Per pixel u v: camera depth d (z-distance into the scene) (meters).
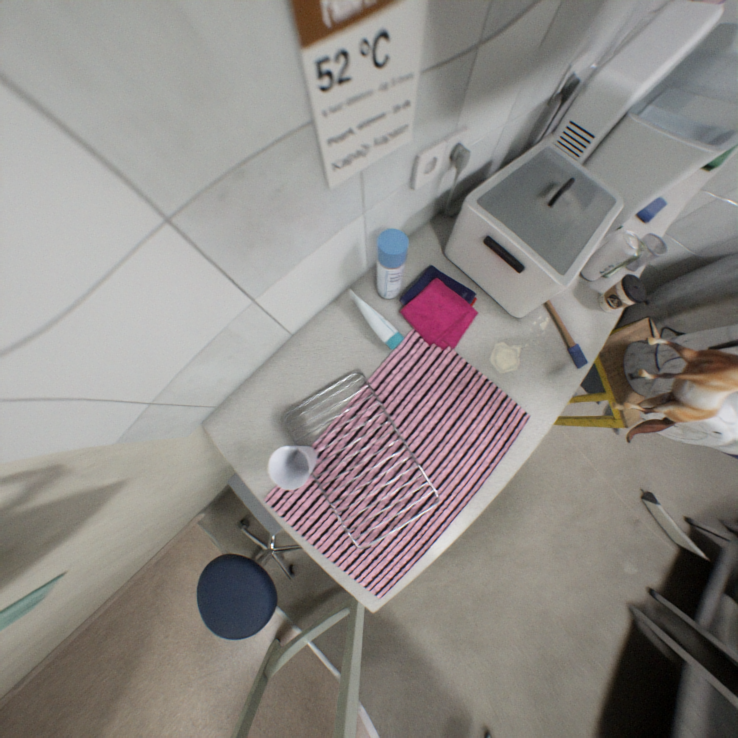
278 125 0.204
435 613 1.156
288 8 0.144
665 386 0.485
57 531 0.385
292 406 0.550
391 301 0.607
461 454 0.525
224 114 0.163
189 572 1.186
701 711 0.934
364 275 0.622
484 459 0.522
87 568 0.605
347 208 0.388
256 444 0.531
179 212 0.200
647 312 1.259
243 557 0.820
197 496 0.959
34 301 0.157
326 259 0.457
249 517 1.281
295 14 0.144
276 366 0.570
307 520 0.492
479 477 0.513
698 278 1.042
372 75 0.215
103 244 0.165
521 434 0.537
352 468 0.506
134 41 0.117
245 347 0.468
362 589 0.460
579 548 1.223
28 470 0.258
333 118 0.233
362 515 0.496
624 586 1.168
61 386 0.212
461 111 0.369
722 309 0.930
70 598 0.691
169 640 1.105
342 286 0.589
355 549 0.479
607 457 1.349
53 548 0.416
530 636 1.114
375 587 0.458
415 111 0.306
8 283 0.144
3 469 0.239
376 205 0.438
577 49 0.472
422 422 0.540
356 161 0.312
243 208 0.253
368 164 0.332
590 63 0.580
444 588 1.193
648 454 1.345
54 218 0.137
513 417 0.542
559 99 0.606
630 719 1.060
